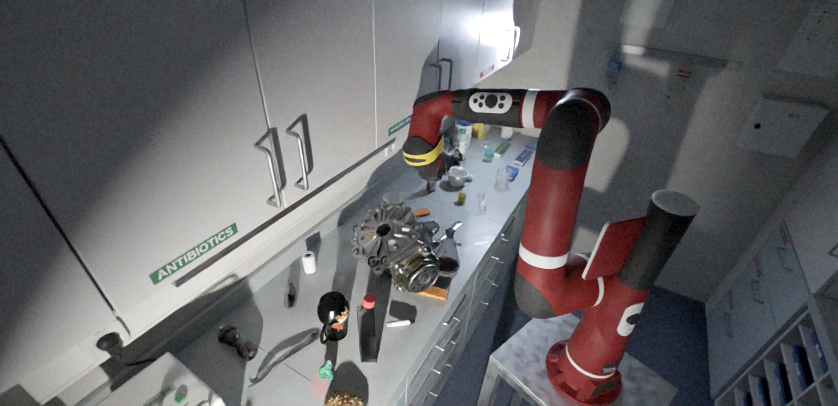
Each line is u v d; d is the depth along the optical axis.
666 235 0.754
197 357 1.125
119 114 0.514
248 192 0.752
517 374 1.097
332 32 0.805
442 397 1.989
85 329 0.569
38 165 0.458
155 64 0.532
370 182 1.806
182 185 0.627
